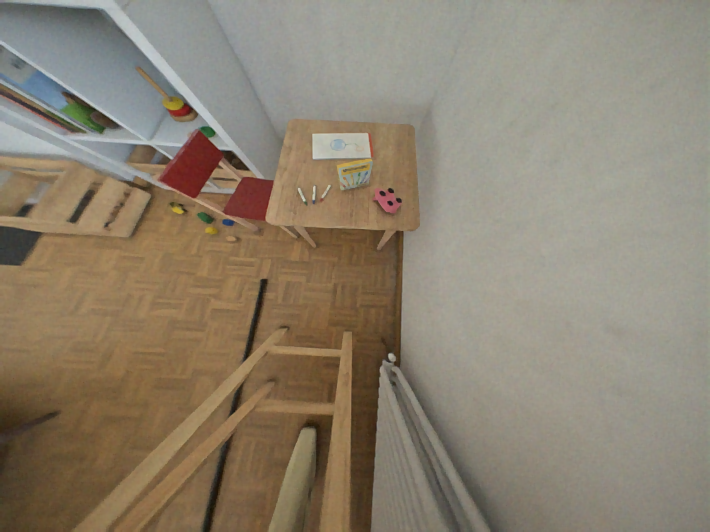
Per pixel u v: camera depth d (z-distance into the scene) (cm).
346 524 23.2
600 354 16.9
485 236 33.5
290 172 51.9
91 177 77.3
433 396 45.1
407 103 71.4
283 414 72.9
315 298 86.8
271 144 86.7
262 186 73.0
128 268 88.8
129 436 69.5
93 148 71.9
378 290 88.8
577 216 19.8
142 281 87.1
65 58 45.2
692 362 12.4
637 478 14.1
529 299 24.0
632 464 14.4
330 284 89.0
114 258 90.1
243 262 91.2
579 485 17.3
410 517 28.1
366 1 45.9
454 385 37.5
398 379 60.8
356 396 75.4
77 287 85.5
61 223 70.8
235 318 83.2
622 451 14.9
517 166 28.3
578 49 21.6
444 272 46.7
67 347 78.0
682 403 12.6
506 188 29.9
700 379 12.1
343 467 29.4
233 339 80.6
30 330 79.6
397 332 78.3
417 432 40.7
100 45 50.7
